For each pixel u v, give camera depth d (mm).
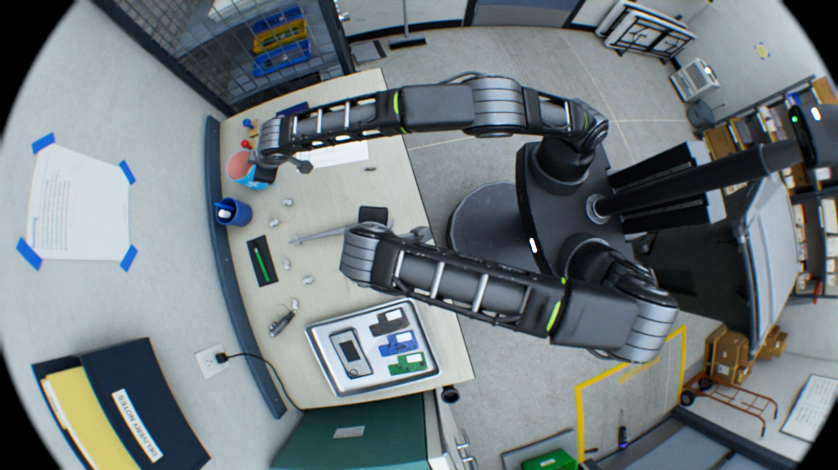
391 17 1532
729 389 1325
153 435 198
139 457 138
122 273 320
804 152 79
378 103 341
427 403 792
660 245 1364
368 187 763
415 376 729
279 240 744
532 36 1801
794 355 806
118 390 180
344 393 712
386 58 1727
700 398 1532
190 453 249
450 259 291
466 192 1690
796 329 879
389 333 741
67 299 162
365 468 485
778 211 606
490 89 321
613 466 1438
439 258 293
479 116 338
